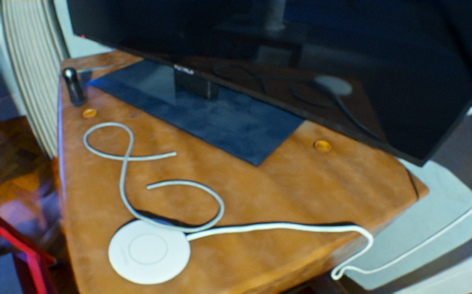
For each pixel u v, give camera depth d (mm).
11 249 959
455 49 241
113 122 505
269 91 438
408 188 426
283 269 313
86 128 486
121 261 292
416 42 264
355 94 355
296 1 316
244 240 341
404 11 250
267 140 479
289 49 369
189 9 416
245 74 443
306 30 336
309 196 404
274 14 345
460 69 250
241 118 523
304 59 366
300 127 534
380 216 380
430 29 245
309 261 328
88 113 519
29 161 1374
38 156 1412
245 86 459
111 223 341
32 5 820
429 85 285
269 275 306
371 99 345
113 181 397
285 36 359
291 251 331
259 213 375
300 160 463
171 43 491
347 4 283
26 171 1316
